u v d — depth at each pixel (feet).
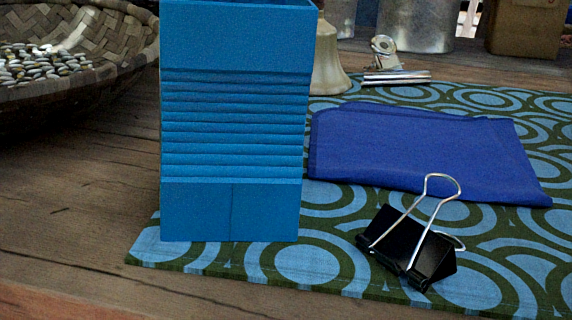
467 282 0.848
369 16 3.215
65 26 2.020
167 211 0.877
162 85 0.817
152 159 1.199
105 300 0.778
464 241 0.953
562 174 1.230
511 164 1.218
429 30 2.214
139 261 0.849
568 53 2.404
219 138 0.863
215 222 0.891
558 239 0.979
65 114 1.247
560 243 0.967
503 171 1.189
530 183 1.136
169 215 0.879
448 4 2.198
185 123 0.852
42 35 2.016
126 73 1.294
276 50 0.801
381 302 0.809
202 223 0.890
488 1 6.612
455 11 2.240
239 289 0.816
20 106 1.123
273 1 1.049
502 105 1.655
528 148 1.357
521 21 2.238
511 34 2.266
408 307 0.802
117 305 0.771
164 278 0.829
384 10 2.293
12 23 2.039
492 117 1.550
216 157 0.868
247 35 0.790
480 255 0.917
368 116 1.455
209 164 0.868
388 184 1.099
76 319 0.791
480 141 1.340
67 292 0.790
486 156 1.259
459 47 2.392
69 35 2.002
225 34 0.787
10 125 1.151
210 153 0.868
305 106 0.856
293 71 0.814
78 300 0.781
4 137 1.191
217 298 0.794
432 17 2.197
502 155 1.260
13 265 0.838
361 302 0.806
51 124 1.254
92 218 0.969
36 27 2.035
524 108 1.641
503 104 1.664
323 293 0.819
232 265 0.850
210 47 0.792
